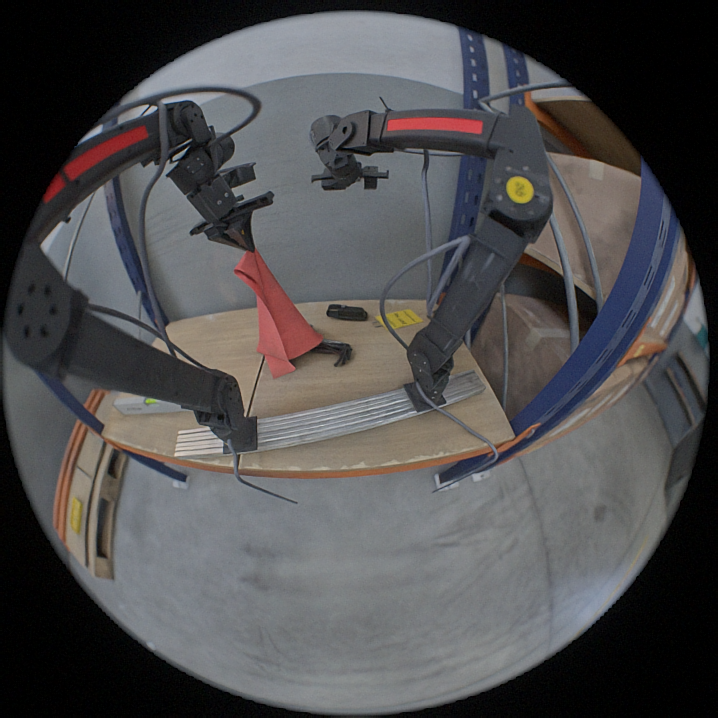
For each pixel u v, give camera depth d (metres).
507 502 0.596
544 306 0.647
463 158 0.333
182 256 0.508
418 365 0.310
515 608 0.219
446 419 0.377
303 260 0.613
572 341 0.219
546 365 0.463
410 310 0.657
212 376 0.226
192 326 0.618
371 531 0.584
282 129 0.289
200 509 0.566
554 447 0.729
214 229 0.215
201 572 0.365
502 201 0.109
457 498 0.649
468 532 0.541
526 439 0.454
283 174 0.398
